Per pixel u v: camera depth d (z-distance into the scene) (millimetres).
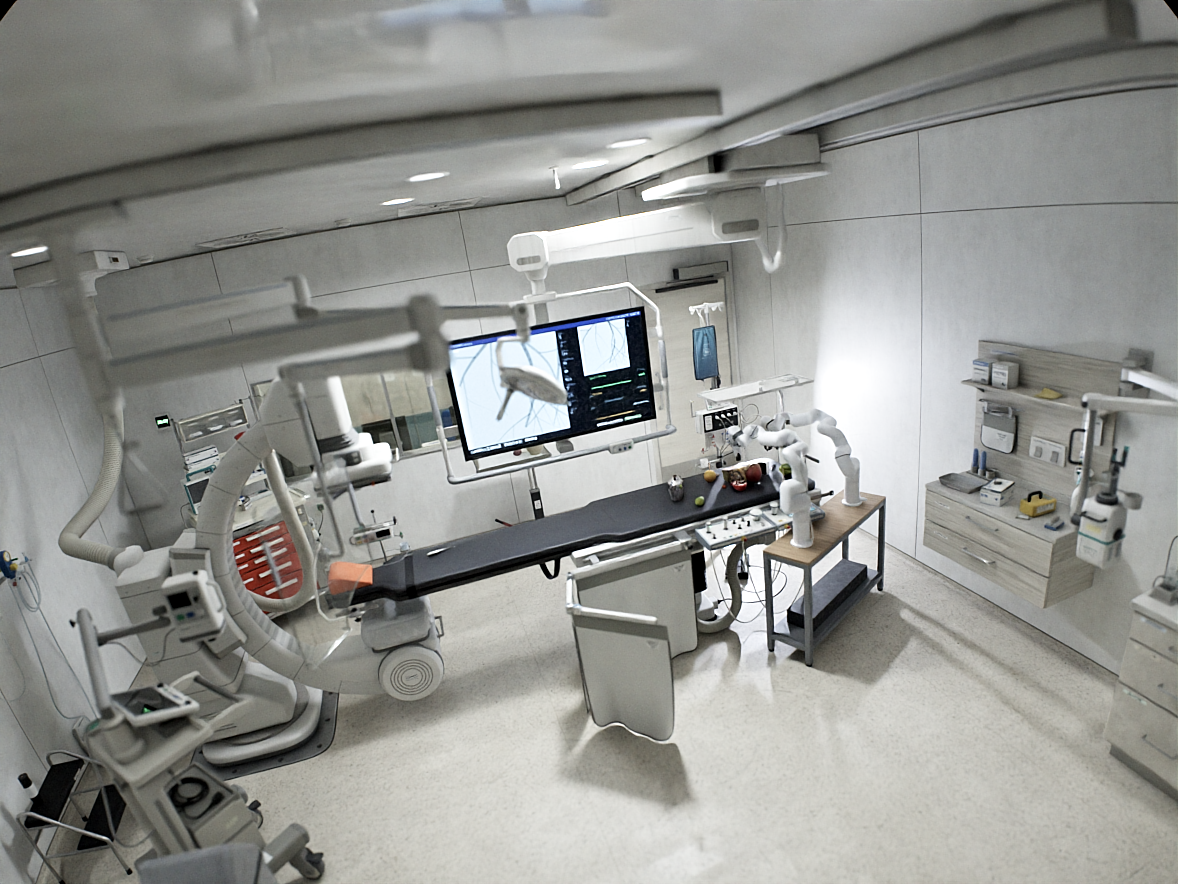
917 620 3917
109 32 788
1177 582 2377
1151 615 2293
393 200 3736
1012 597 3691
